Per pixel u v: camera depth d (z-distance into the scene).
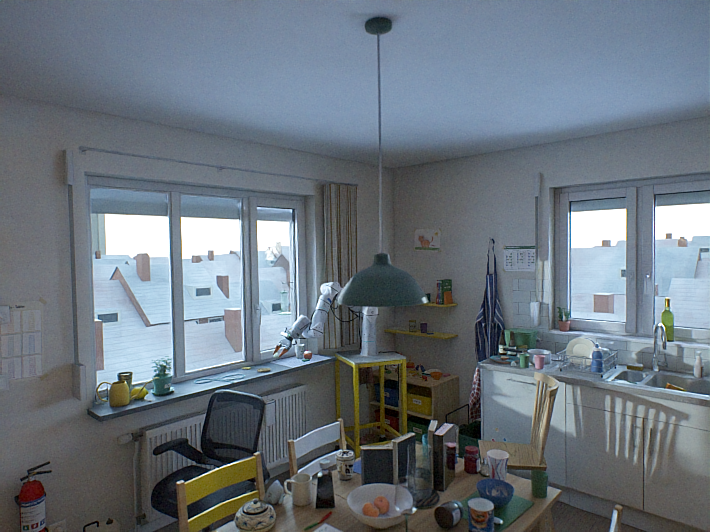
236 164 3.476
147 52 1.971
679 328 3.327
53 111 2.616
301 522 1.793
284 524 1.782
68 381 2.685
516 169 3.969
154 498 2.619
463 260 4.335
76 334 2.683
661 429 2.838
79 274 2.719
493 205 4.119
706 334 3.226
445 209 4.443
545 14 1.708
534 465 2.890
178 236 3.281
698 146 3.137
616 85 2.473
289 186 3.845
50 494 2.628
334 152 4.011
